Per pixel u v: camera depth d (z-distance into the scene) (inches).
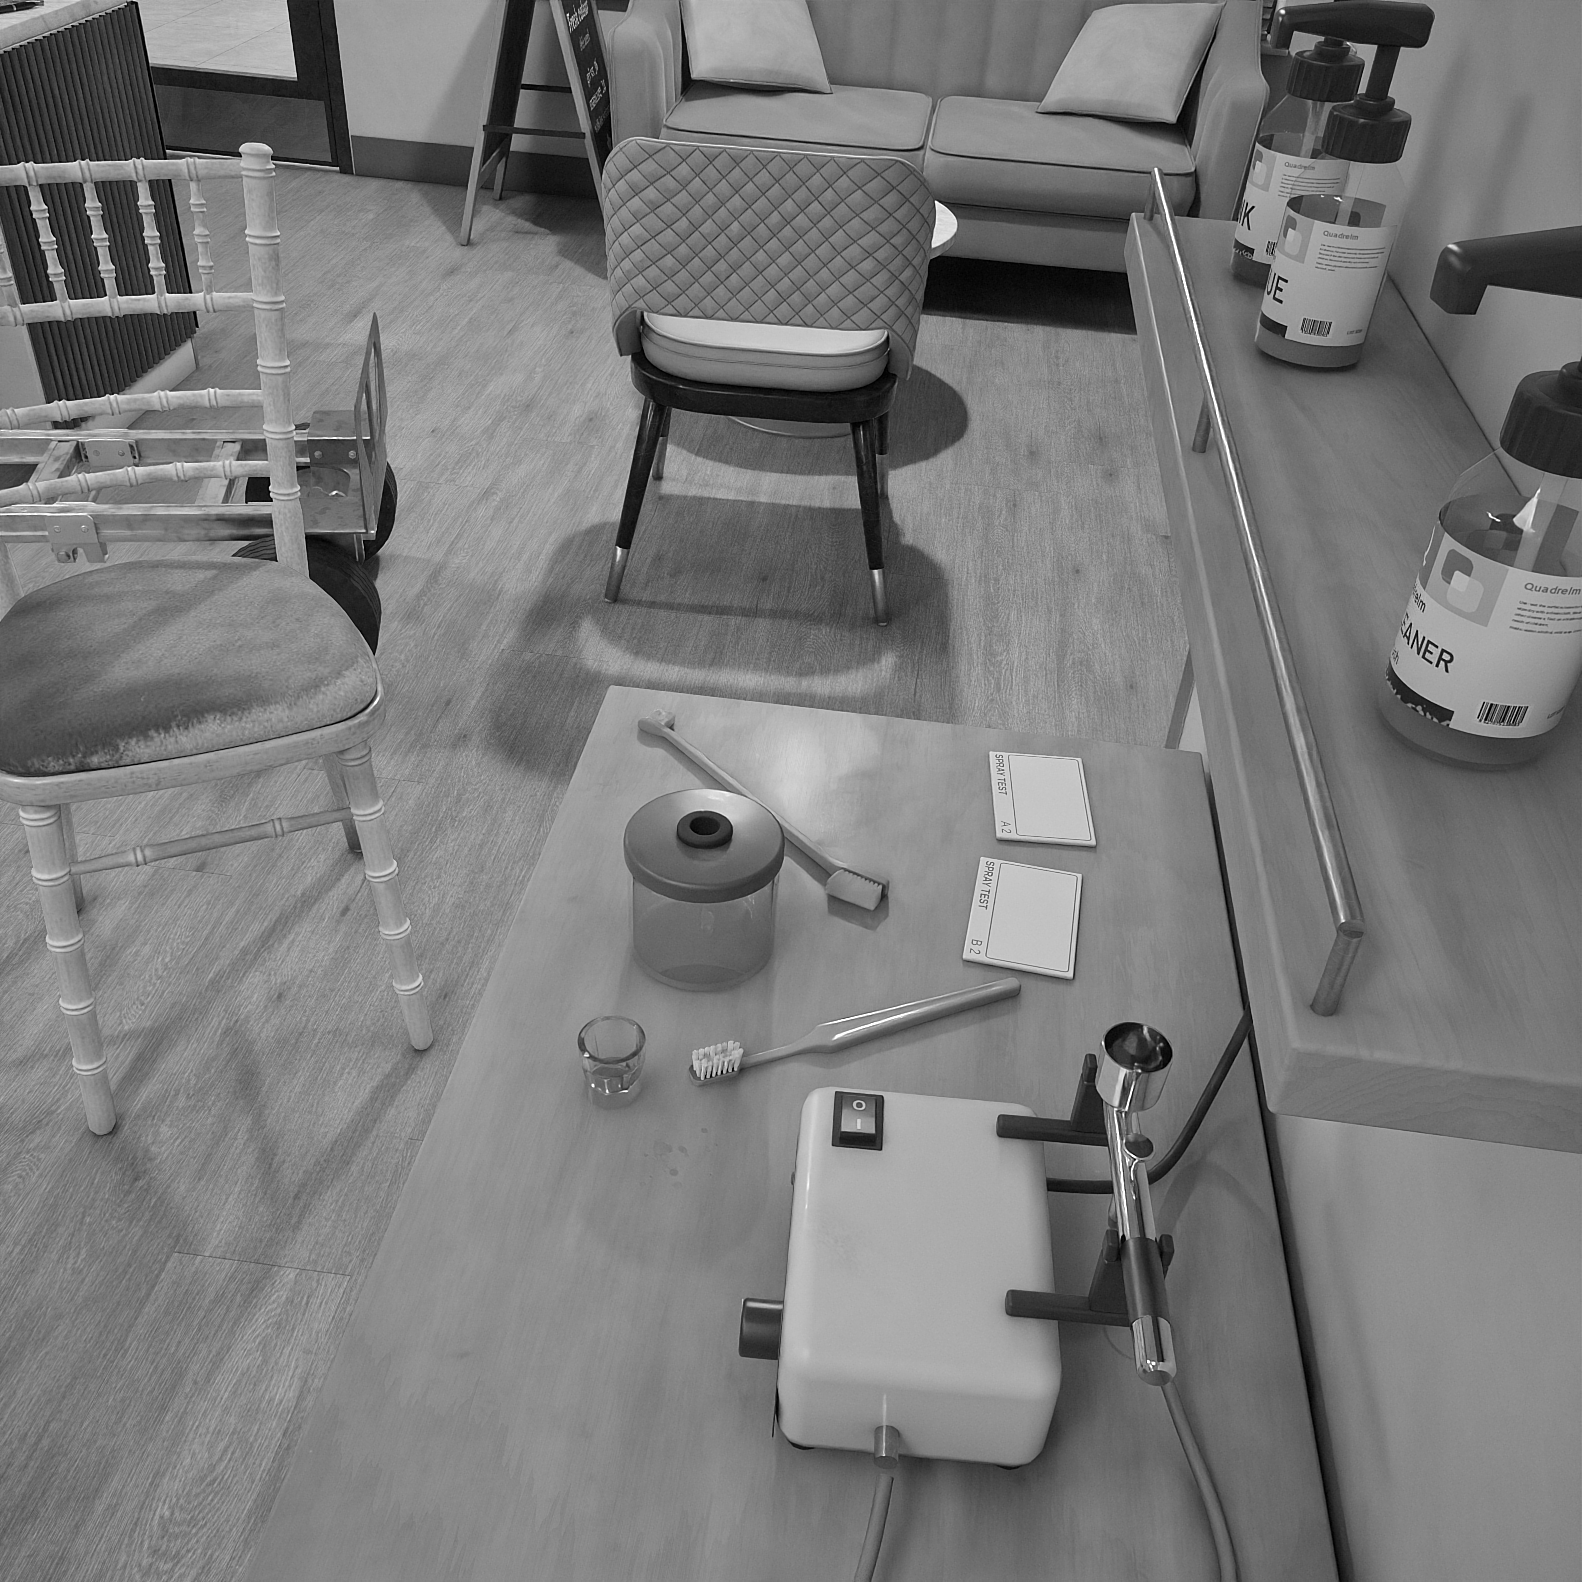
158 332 126.56
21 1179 64.87
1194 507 20.21
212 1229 63.38
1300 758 13.93
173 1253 62.36
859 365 98.20
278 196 175.75
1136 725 97.75
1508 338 22.44
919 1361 21.87
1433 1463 20.38
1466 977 13.08
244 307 65.00
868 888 33.85
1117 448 132.59
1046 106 154.95
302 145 183.27
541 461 123.94
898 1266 23.04
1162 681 102.22
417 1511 22.46
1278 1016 12.82
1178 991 32.24
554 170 180.90
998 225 148.47
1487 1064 12.27
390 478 105.64
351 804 64.32
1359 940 12.11
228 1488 54.74
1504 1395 18.51
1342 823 14.76
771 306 93.92
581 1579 21.81
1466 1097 12.43
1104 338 154.28
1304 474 21.24
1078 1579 22.22
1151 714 98.89
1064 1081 29.99
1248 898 14.33
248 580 67.08
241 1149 66.74
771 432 130.71
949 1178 24.43
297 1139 67.34
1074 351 150.88
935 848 35.66
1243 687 16.65
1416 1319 21.52
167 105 182.46
